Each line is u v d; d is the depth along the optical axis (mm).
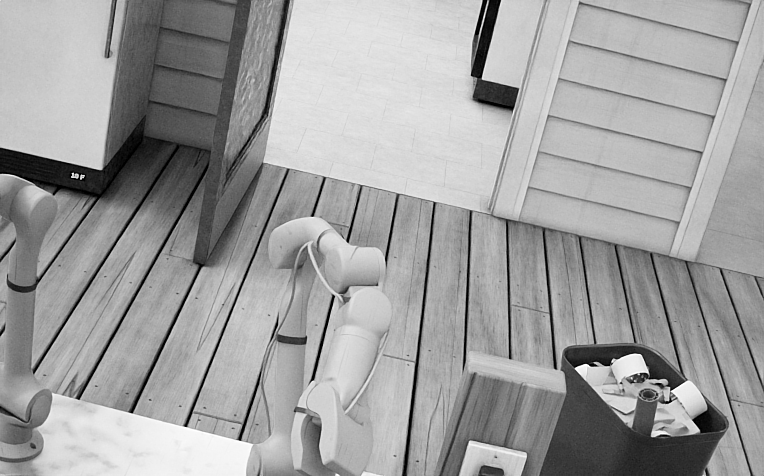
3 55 4142
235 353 3661
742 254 5175
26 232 1885
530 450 1773
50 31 4095
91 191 4360
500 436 1767
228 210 4317
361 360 1726
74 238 4080
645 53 4671
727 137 4764
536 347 4078
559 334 4193
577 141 4840
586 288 4608
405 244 4573
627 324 4365
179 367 3531
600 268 4743
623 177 4889
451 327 4080
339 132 5446
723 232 5353
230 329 3777
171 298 3866
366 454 1677
